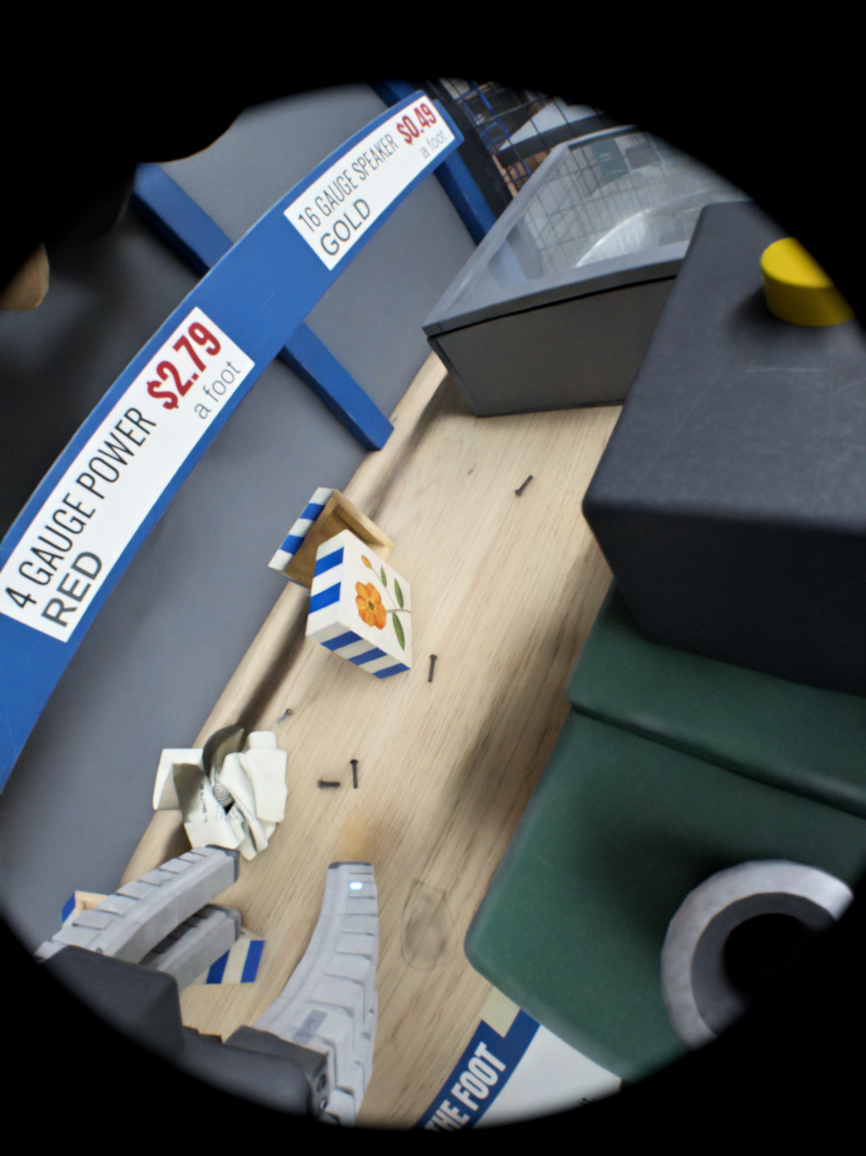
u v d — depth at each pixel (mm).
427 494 481
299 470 539
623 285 286
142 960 153
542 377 395
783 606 67
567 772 120
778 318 64
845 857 76
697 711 96
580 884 105
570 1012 92
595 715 115
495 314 357
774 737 85
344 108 459
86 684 424
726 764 93
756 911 52
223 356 170
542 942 103
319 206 181
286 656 490
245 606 527
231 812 380
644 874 98
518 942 106
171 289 402
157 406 158
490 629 349
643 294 280
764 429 58
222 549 495
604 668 114
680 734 97
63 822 425
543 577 343
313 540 405
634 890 98
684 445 65
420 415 572
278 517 533
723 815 95
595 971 94
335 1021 105
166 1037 78
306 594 526
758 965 76
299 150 444
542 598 335
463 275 416
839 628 63
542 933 104
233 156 400
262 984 310
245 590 523
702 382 68
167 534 452
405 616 398
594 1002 90
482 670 335
